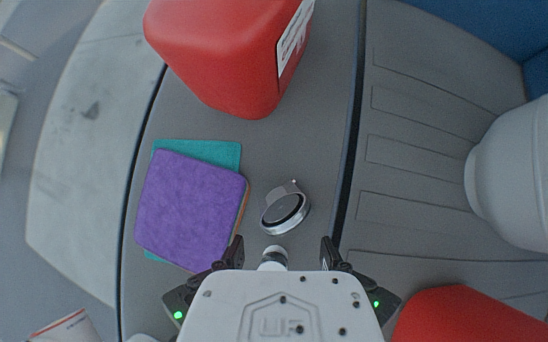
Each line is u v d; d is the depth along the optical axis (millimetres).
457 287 297
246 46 168
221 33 154
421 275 331
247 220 348
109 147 1251
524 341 106
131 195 358
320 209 349
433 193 353
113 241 1169
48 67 1399
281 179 356
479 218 341
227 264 138
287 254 336
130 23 1403
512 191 200
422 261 334
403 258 336
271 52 207
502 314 173
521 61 378
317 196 352
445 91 379
